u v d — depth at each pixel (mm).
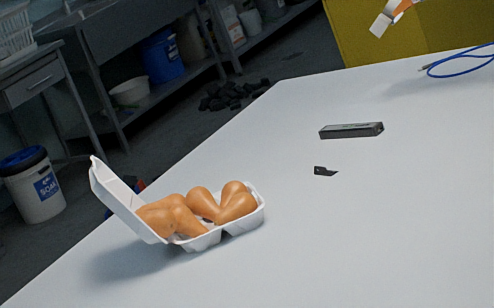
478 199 1774
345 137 2386
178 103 6635
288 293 1713
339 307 1593
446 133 2157
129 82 6443
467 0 4414
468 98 2320
